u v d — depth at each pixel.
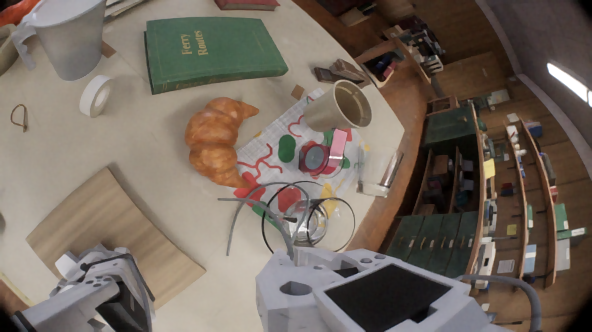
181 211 0.227
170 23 0.217
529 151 1.563
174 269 0.189
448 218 1.407
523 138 1.769
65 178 0.140
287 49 0.386
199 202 0.244
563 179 0.869
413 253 1.365
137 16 0.205
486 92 3.355
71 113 0.151
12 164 0.079
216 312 0.207
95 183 0.158
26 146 0.099
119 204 0.172
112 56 0.187
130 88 0.207
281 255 0.131
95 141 0.173
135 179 0.201
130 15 0.196
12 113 0.076
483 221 1.154
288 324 0.052
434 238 1.347
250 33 0.301
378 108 0.538
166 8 0.238
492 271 1.022
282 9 0.413
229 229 0.258
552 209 0.751
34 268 0.065
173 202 0.224
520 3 0.734
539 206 1.033
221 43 0.266
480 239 1.025
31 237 0.077
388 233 1.788
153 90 0.226
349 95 0.355
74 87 0.151
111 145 0.187
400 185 2.046
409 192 2.159
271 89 0.342
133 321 0.055
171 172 0.230
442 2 2.602
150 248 0.180
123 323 0.050
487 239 0.971
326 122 0.334
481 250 1.083
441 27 3.195
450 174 2.194
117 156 0.191
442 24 3.111
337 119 0.311
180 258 0.198
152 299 0.106
